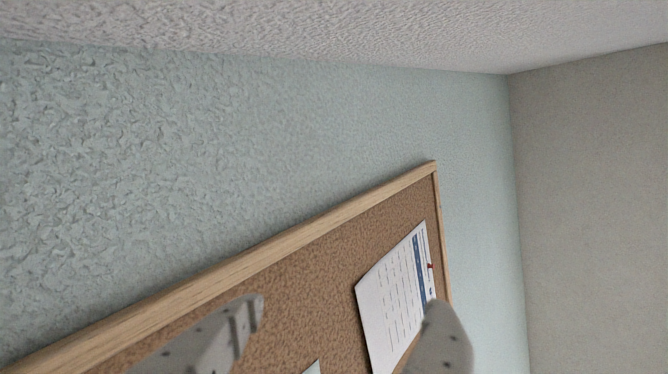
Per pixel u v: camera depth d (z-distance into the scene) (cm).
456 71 72.1
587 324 120.3
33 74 17.4
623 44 76.8
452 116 69.2
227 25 20.2
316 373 32.0
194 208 24.2
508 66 83.2
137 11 16.2
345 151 39.0
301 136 33.2
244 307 10.1
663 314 107.1
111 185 20.1
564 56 81.9
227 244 26.2
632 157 102.4
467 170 76.3
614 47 80.6
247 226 27.8
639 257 107.2
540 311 128.5
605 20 40.9
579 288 119.0
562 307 123.7
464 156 74.9
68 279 18.3
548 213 119.0
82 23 16.5
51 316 17.7
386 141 46.8
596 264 114.4
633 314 111.7
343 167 38.6
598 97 103.6
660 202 101.1
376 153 44.6
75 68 18.8
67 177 18.4
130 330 19.1
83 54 19.1
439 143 62.9
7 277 16.4
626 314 112.8
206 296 22.9
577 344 123.8
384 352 42.1
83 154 19.0
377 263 41.6
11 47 16.8
